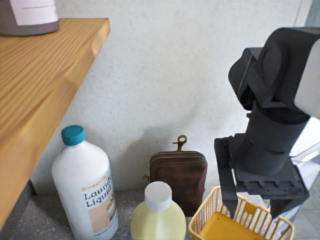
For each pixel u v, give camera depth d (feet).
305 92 0.537
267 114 0.753
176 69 1.441
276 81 0.621
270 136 0.783
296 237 4.700
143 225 1.005
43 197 1.920
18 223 1.716
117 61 1.383
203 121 1.678
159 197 0.951
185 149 1.814
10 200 0.275
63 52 0.623
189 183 1.522
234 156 0.999
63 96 0.467
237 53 1.416
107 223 1.506
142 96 1.526
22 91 0.409
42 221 1.732
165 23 1.286
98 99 1.512
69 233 1.653
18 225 1.702
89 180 1.238
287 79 0.600
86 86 1.455
